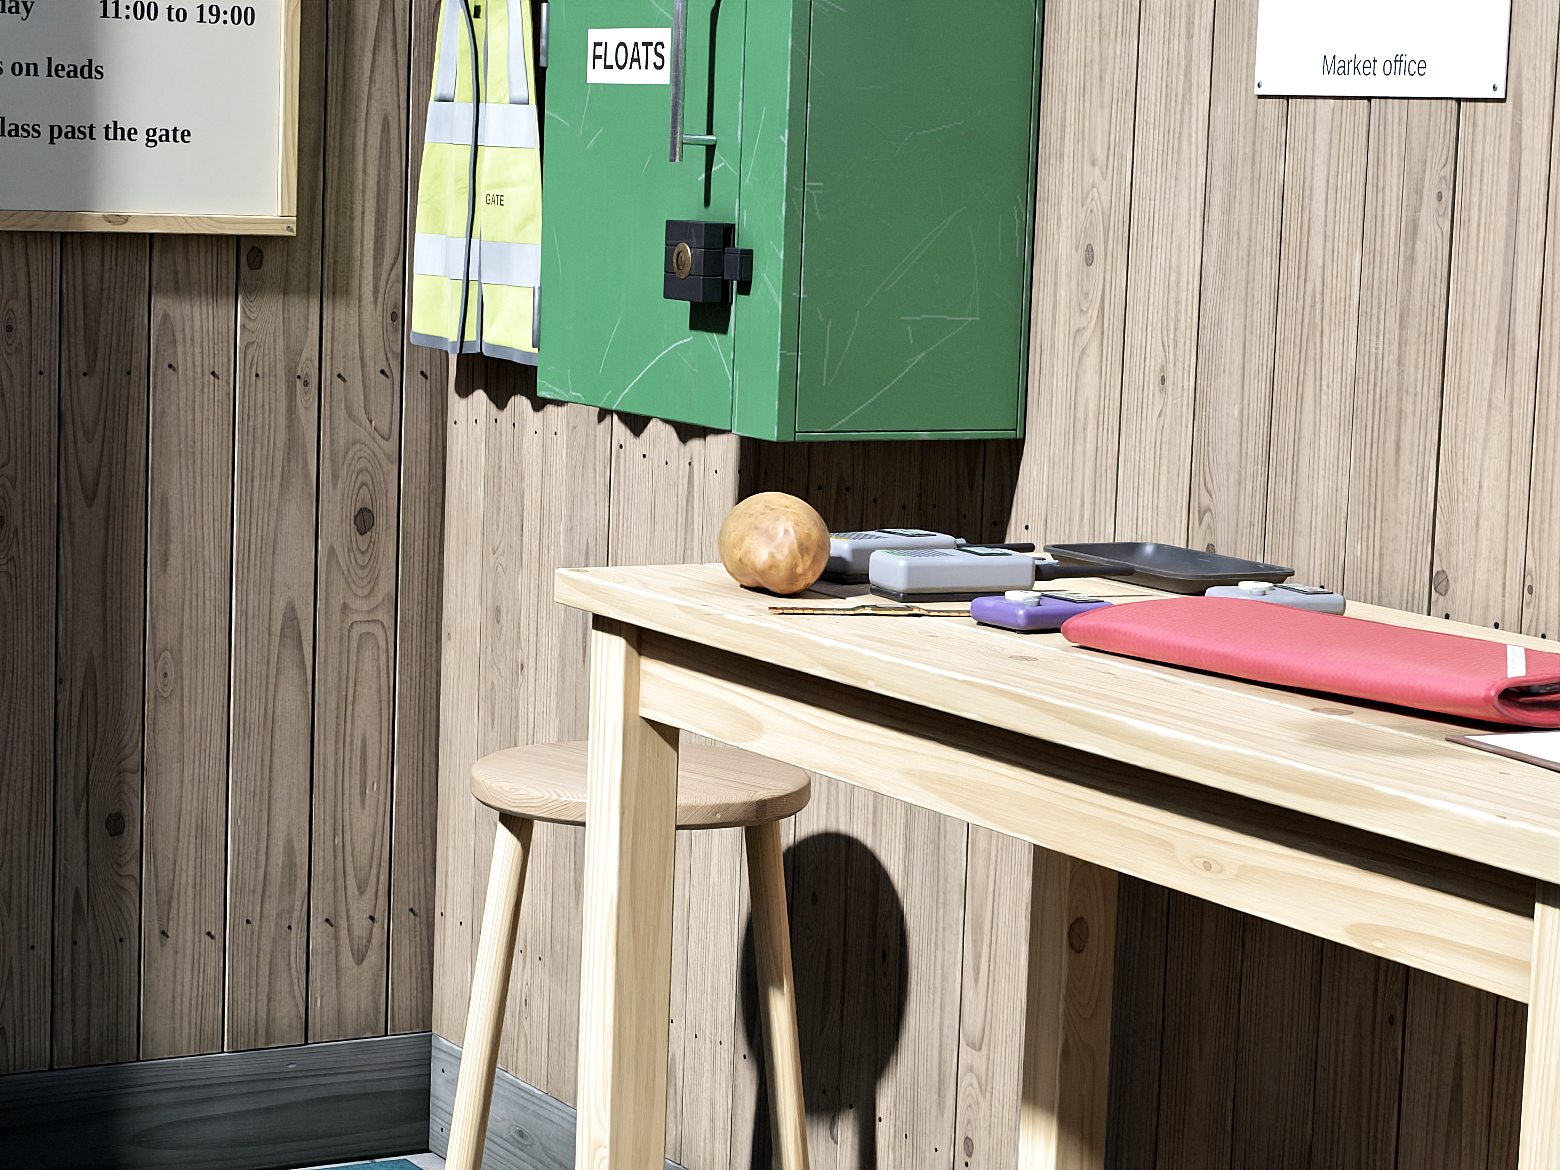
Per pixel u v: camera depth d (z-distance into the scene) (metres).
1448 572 2.790
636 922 2.845
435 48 4.251
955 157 3.199
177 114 4.085
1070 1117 3.086
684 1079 3.862
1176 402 3.080
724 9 3.193
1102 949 3.081
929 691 2.393
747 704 2.676
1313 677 2.297
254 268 4.169
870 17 3.136
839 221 3.146
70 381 4.076
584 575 2.816
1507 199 2.720
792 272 3.129
